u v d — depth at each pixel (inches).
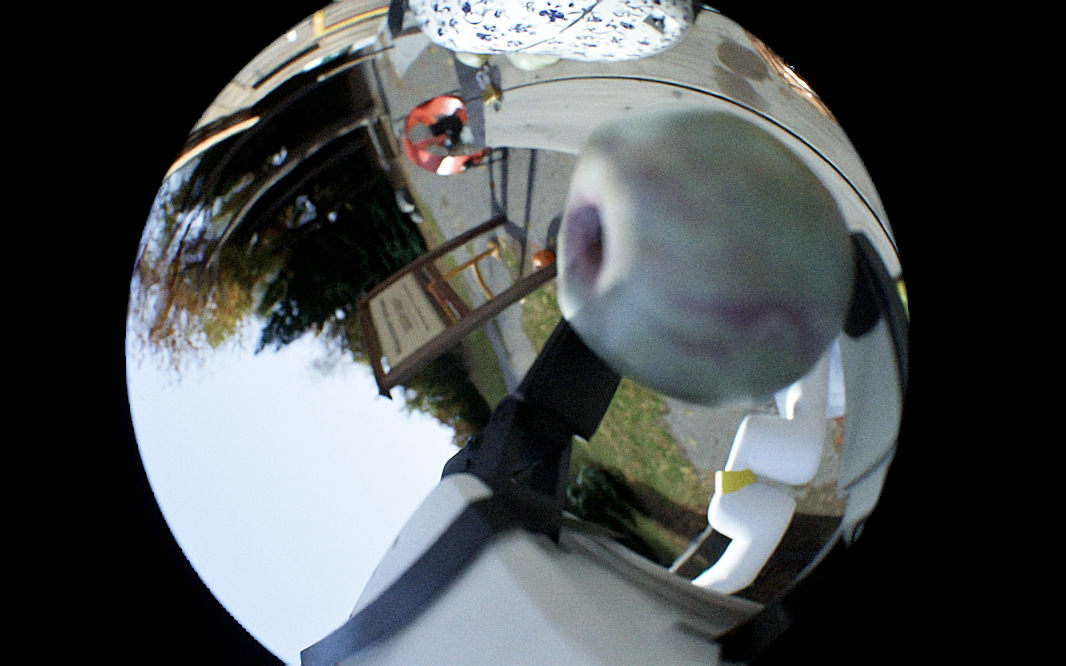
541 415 2.45
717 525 7.05
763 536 3.63
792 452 4.53
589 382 2.70
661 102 4.75
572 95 7.71
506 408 2.64
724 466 50.46
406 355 56.32
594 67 5.05
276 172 79.00
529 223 74.71
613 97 6.28
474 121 15.57
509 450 2.12
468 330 57.89
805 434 4.15
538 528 2.06
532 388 2.39
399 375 52.31
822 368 4.87
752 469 7.06
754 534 4.24
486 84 10.39
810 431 3.91
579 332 2.01
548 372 2.42
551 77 7.18
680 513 101.51
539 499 2.04
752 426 7.94
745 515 5.51
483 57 6.81
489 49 2.77
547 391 2.40
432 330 59.25
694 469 68.60
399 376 52.53
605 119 7.89
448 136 40.83
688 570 41.33
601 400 2.79
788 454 4.75
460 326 56.63
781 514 3.45
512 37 2.06
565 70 6.19
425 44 23.62
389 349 58.44
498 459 2.03
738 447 8.24
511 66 7.60
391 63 39.35
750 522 4.93
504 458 2.04
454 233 159.89
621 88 5.45
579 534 2.18
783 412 11.62
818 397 4.40
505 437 2.21
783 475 4.68
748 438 7.80
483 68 8.76
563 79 7.30
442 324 59.76
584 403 2.65
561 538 2.00
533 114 10.91
